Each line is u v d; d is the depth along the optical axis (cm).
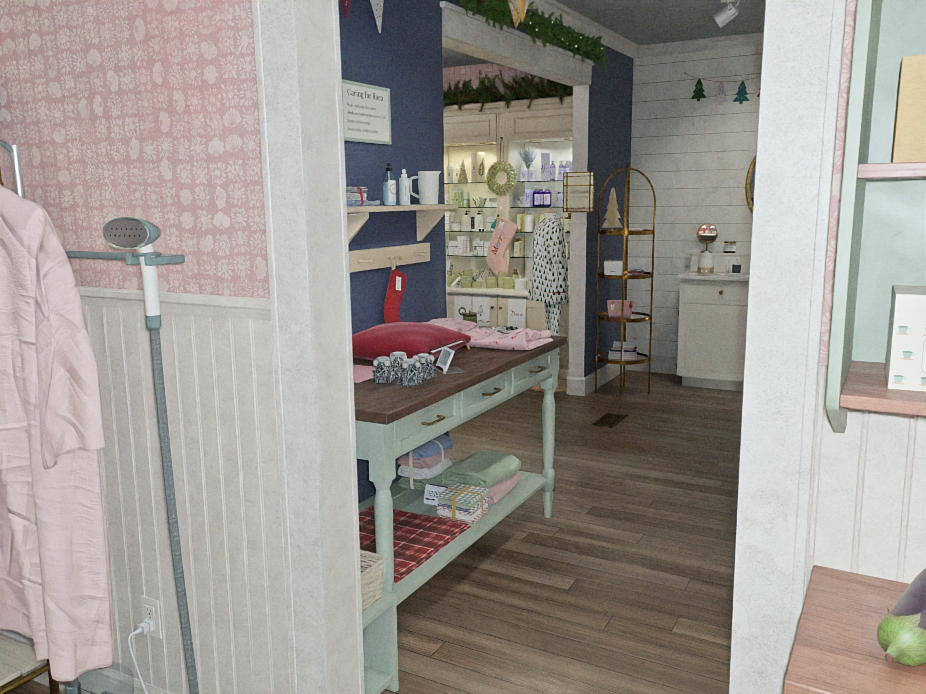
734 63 621.4
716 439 501.6
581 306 603.2
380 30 343.9
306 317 180.7
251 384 194.6
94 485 183.0
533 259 626.5
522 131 674.8
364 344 314.0
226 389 199.0
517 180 705.7
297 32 169.9
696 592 310.5
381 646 250.2
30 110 217.5
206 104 186.9
